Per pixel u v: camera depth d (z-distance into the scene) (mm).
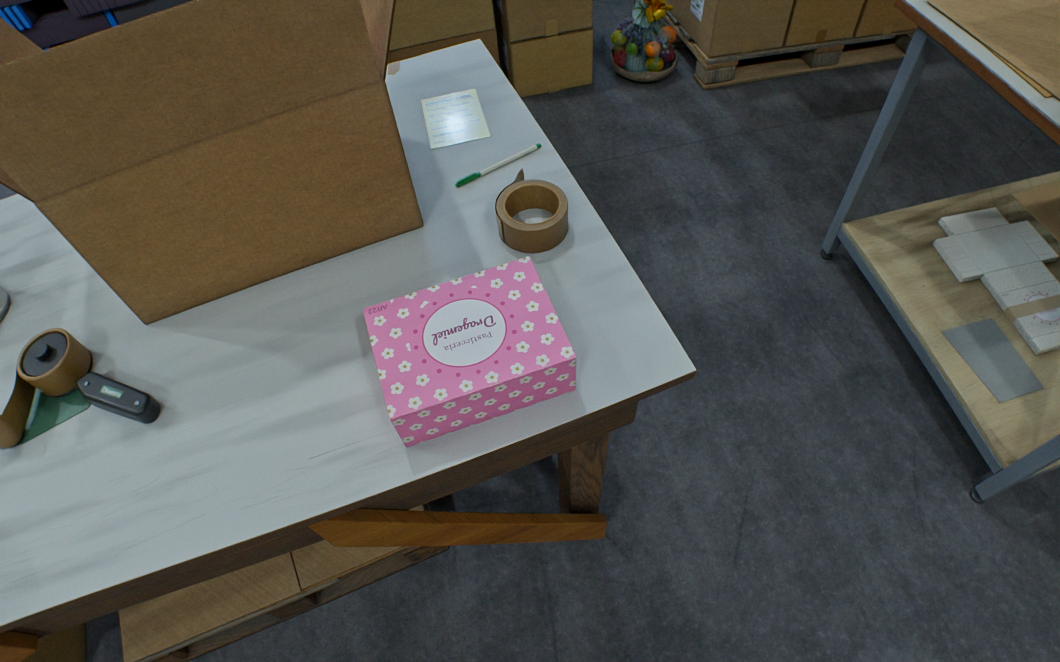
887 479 1499
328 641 1381
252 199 781
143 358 839
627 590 1408
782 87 2457
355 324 846
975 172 2114
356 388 788
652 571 1429
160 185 710
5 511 713
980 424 1375
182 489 720
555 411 750
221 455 744
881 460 1530
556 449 904
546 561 1463
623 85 2514
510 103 1104
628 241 2021
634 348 793
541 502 1549
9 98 553
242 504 706
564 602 1404
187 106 645
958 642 1260
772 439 1594
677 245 1997
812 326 1784
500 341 718
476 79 1156
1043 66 1057
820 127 2298
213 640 1371
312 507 699
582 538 1305
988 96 2373
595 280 859
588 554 1465
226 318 869
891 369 1680
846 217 1757
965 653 1245
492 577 1449
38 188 644
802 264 1919
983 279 1607
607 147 2293
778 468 1547
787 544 1433
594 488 1211
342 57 676
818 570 1389
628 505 1527
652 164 2225
